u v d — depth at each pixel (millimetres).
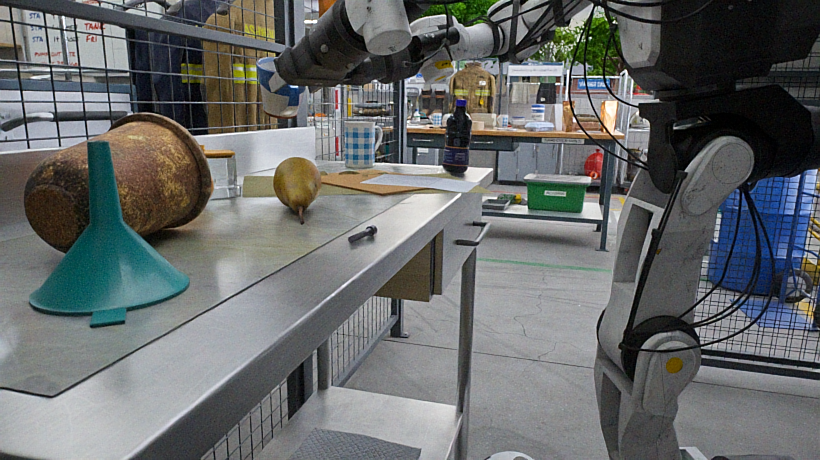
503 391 2123
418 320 2799
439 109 7731
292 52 884
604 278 3536
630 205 1050
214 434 317
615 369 1115
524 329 2712
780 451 1784
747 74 881
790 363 2171
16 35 4453
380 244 640
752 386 2197
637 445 1056
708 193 913
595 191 7109
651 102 980
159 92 2182
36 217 524
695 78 871
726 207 3311
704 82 879
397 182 1093
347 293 500
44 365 336
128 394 308
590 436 1845
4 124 1525
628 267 1073
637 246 1065
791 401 2090
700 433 1874
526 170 7355
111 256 436
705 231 939
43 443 263
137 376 328
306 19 9605
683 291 991
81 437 268
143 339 375
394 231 706
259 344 373
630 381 1072
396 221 765
